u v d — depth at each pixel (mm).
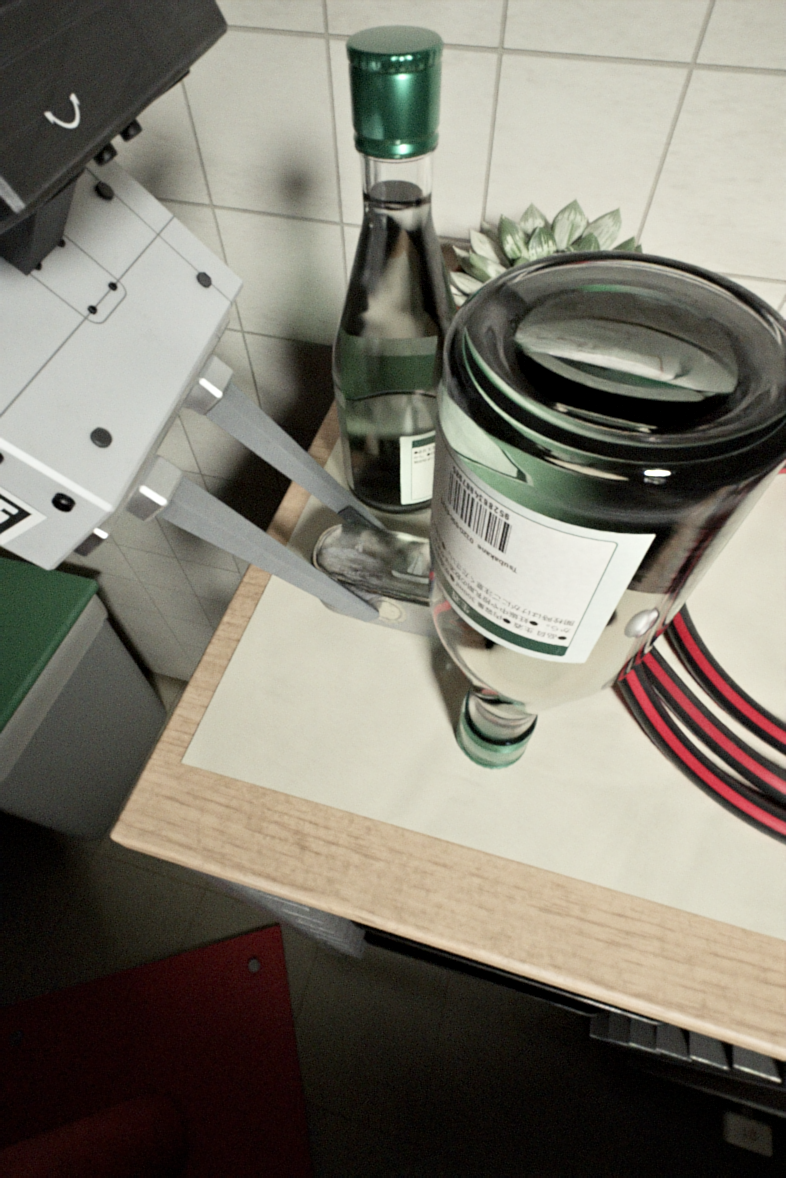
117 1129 739
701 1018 212
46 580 915
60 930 1061
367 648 293
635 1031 705
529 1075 946
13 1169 554
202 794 256
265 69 365
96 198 211
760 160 336
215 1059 950
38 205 118
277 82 369
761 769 247
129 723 1127
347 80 358
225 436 642
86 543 200
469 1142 903
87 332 192
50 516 187
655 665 274
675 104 327
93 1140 682
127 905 1082
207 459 682
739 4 291
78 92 129
